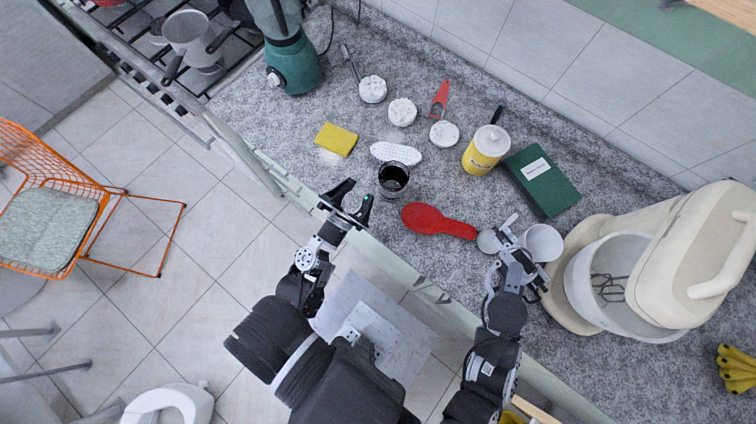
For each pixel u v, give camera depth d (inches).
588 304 22.31
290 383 14.50
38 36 62.46
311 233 66.34
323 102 35.79
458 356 58.55
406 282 51.82
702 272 17.71
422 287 44.87
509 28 28.56
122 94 78.17
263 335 15.19
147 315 60.65
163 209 67.97
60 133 74.33
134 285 62.54
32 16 60.01
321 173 32.79
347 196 31.95
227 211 67.89
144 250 64.93
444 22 32.56
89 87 75.42
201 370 57.51
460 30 32.09
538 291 28.25
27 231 46.85
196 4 42.02
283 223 67.05
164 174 70.78
